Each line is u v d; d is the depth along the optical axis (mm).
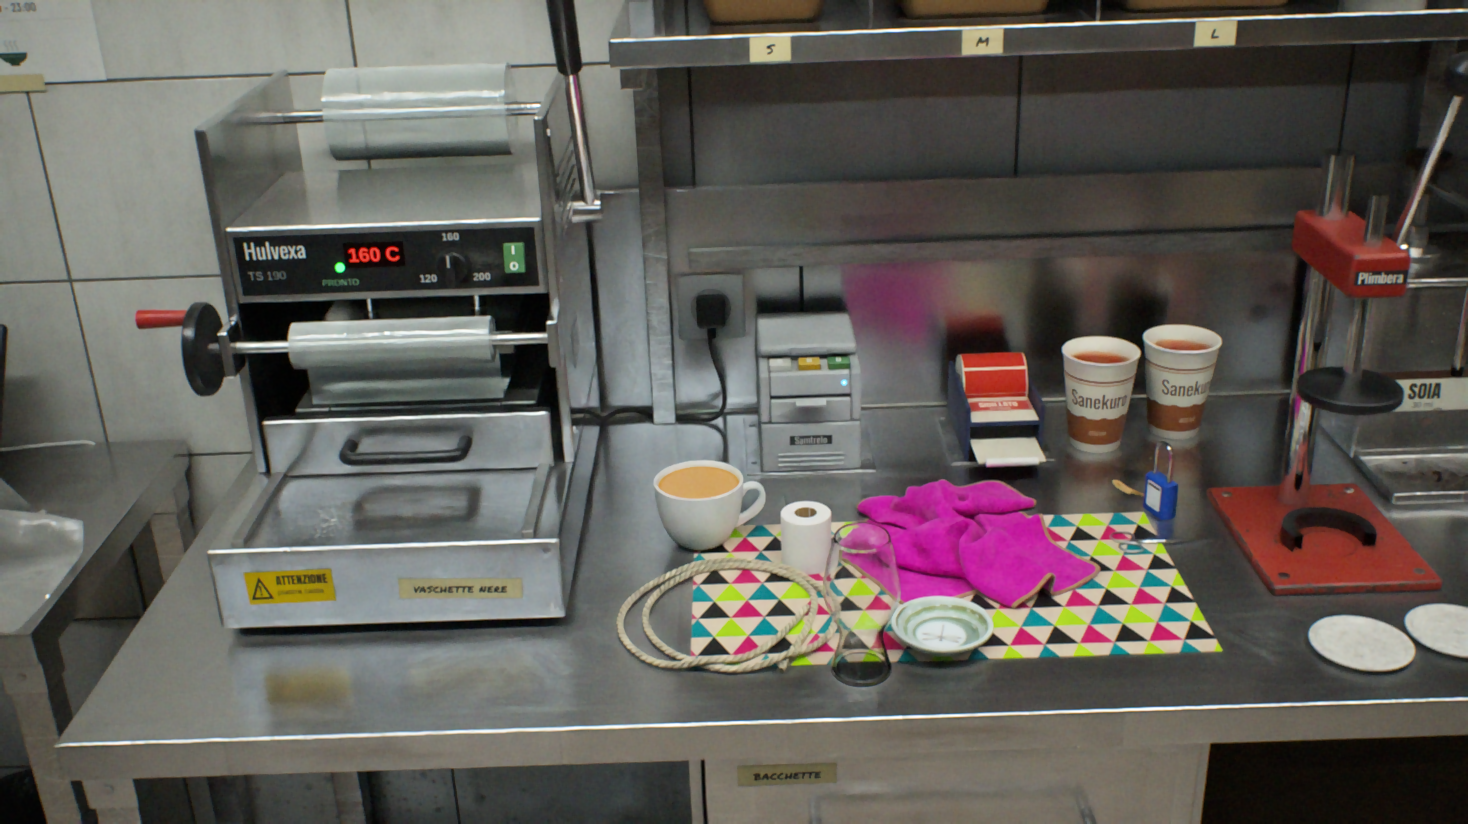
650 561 1562
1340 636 1380
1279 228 1818
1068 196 1803
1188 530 1585
